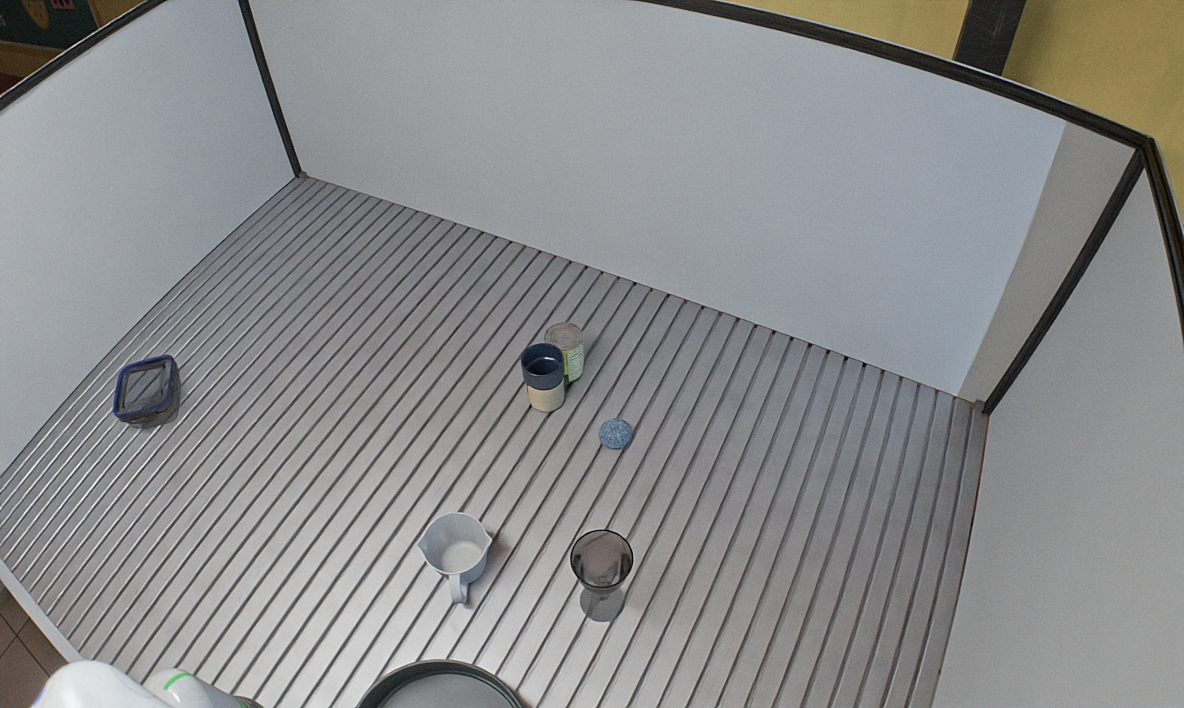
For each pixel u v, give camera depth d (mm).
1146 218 760
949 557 1099
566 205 1469
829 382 1354
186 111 1420
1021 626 753
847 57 954
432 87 1392
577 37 1150
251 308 1514
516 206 1544
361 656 1013
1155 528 528
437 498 1201
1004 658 760
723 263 1379
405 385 1365
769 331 1444
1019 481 980
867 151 1051
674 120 1188
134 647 988
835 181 1121
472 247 1628
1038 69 984
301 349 1437
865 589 1085
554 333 1316
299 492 1206
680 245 1400
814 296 1326
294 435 1287
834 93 1007
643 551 1133
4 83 3174
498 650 1025
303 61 1508
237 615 1054
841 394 1334
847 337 1359
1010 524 948
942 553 1105
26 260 1145
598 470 1236
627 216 1410
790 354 1402
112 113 1231
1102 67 916
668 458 1261
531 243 1614
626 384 1360
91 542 1115
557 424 1301
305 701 961
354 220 1709
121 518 1162
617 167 1328
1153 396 622
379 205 1746
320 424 1304
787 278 1327
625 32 1101
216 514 1170
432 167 1579
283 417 1315
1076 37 909
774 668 996
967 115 920
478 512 1183
